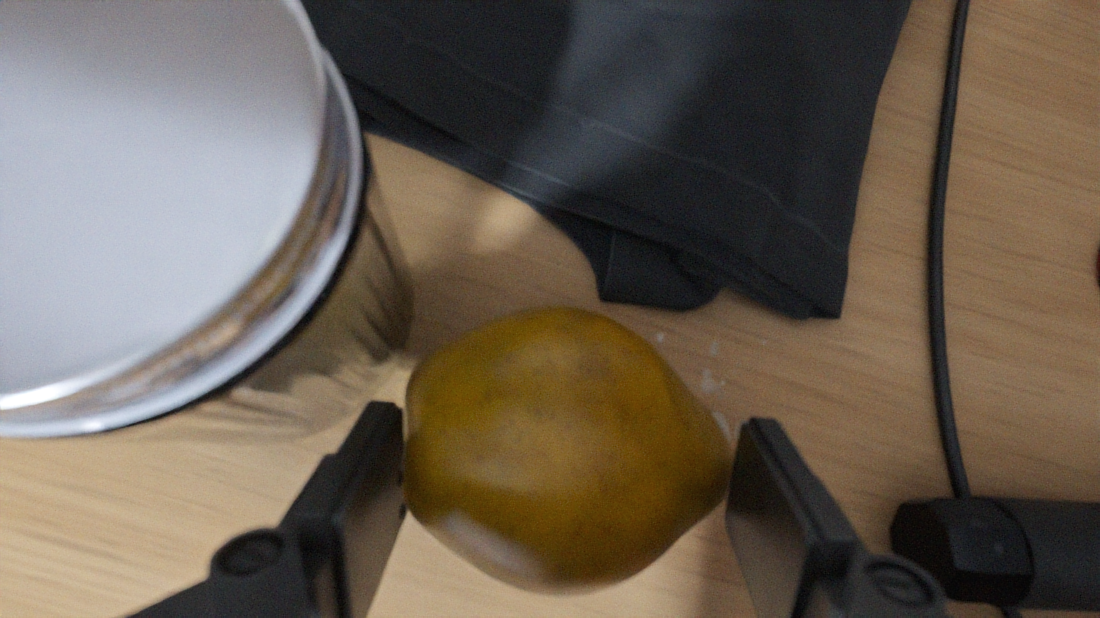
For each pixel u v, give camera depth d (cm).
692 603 15.7
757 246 16.7
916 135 20.8
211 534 14.4
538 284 17.3
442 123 17.0
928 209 20.1
